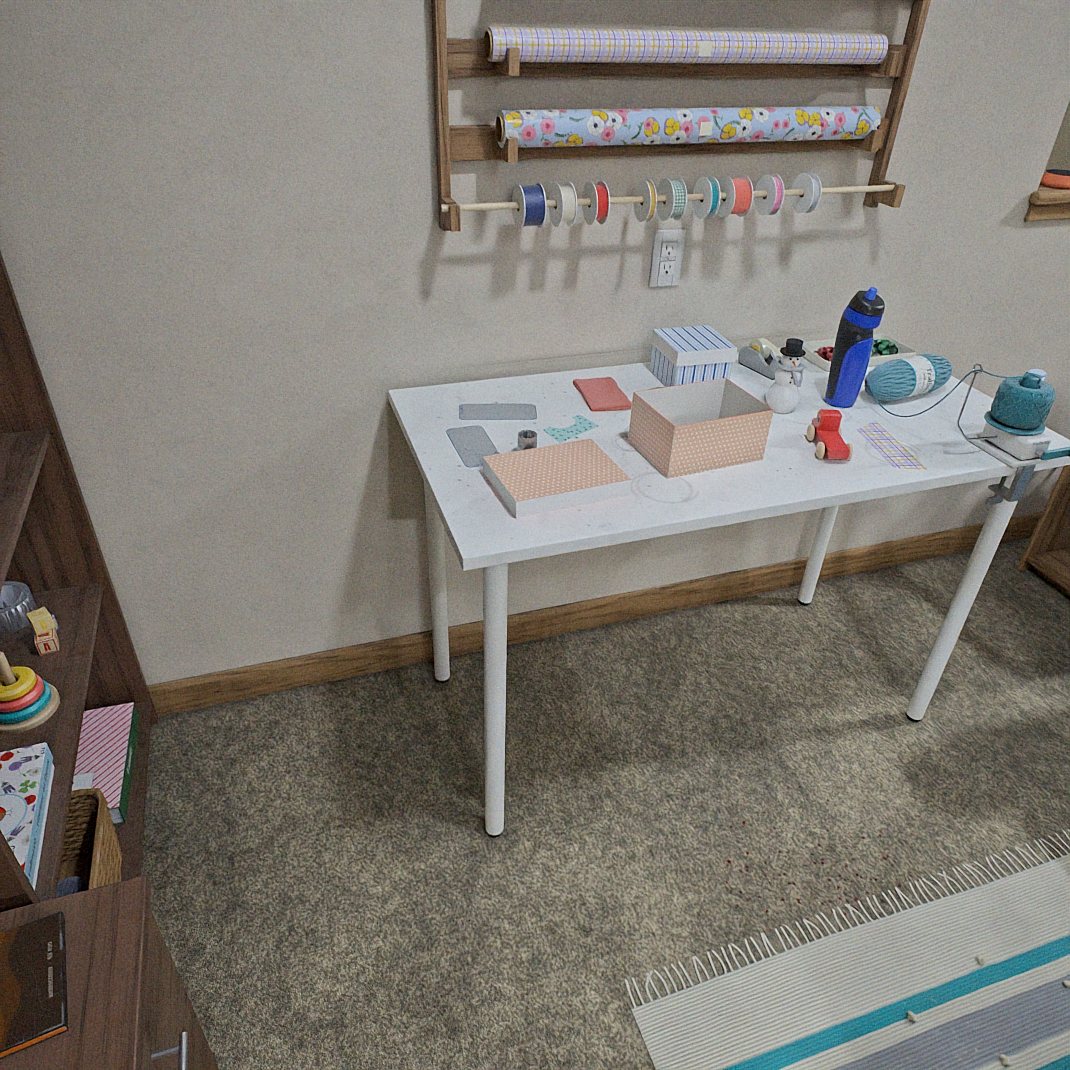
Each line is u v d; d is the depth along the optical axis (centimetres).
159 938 102.0
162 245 136.7
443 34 130.3
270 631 187.7
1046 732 193.5
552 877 158.4
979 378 216.9
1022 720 196.5
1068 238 200.1
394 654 202.3
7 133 121.8
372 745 184.1
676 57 138.9
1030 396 138.9
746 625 222.7
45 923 90.2
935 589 238.7
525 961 144.7
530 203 142.0
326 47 128.8
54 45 117.9
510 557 118.9
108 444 152.1
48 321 137.5
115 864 144.6
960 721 195.6
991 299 202.9
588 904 154.0
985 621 227.2
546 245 158.2
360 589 189.4
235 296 144.9
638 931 149.9
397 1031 134.5
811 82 157.4
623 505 129.2
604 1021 136.7
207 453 159.3
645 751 185.1
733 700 199.1
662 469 137.4
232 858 159.7
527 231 155.5
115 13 118.2
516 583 204.0
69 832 145.9
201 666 186.9
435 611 187.5
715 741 188.1
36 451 136.7
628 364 177.0
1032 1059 133.4
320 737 185.6
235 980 140.5
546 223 155.8
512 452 136.3
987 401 166.5
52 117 122.5
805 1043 134.3
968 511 246.9
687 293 174.2
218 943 145.7
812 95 158.9
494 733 147.2
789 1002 139.7
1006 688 205.4
